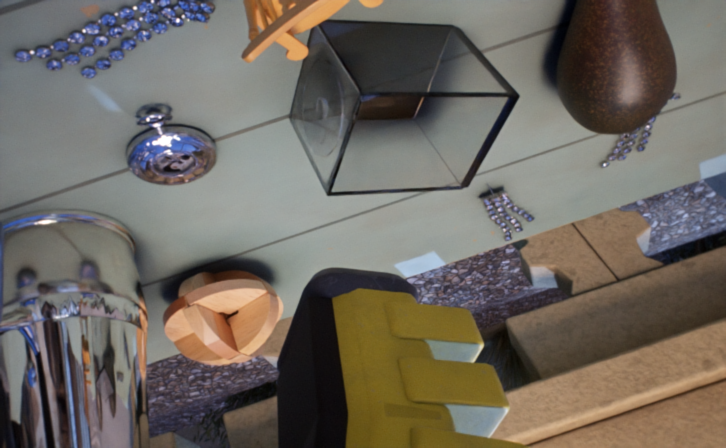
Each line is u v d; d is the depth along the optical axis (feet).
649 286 2.045
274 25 0.816
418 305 0.279
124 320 1.276
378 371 0.242
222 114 1.300
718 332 1.781
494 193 1.740
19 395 1.129
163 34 1.127
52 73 1.129
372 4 0.949
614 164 1.806
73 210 1.394
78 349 1.181
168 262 1.624
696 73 1.591
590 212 1.975
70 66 1.128
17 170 1.274
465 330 0.272
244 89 1.266
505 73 1.419
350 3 1.177
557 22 1.343
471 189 1.721
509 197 1.787
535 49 1.386
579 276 2.130
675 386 1.726
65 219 1.377
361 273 0.291
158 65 1.173
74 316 1.220
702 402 1.748
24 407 1.115
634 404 1.750
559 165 1.741
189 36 1.143
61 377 1.141
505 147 1.620
